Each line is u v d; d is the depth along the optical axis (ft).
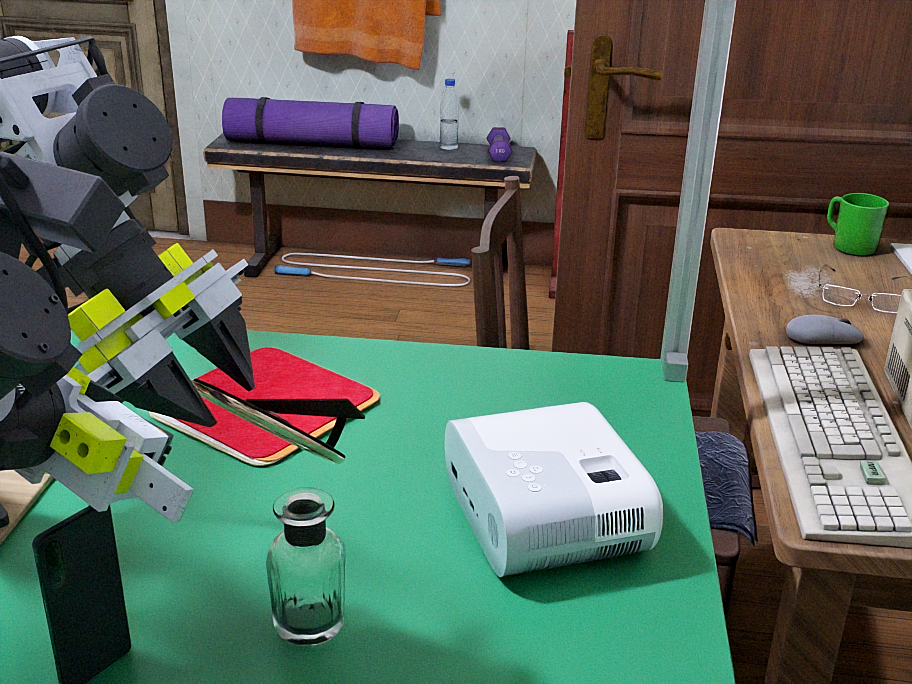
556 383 4.388
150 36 12.004
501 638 3.062
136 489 1.945
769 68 7.009
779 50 6.952
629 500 3.246
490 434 3.504
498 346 5.941
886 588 4.198
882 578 4.179
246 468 3.800
